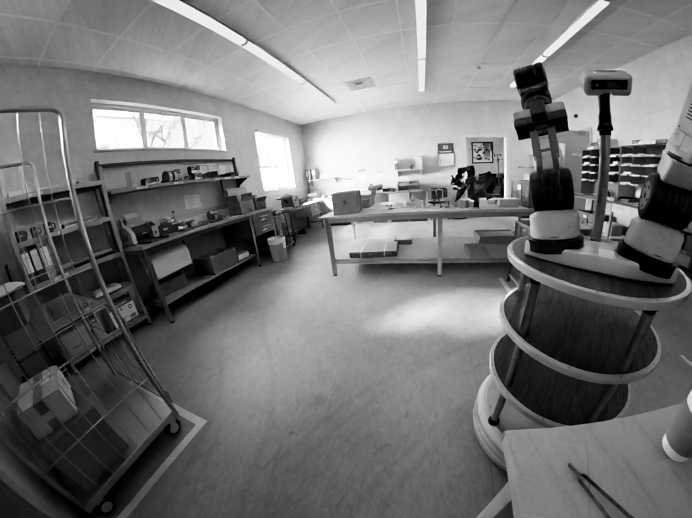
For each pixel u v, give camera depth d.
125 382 1.087
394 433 0.975
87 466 0.467
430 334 1.668
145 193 2.329
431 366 1.366
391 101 4.942
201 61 2.104
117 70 1.571
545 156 0.544
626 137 2.311
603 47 1.675
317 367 1.471
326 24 1.955
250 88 3.251
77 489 0.404
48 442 0.368
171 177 2.438
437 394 1.158
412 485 0.727
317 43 2.322
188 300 2.655
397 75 3.507
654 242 0.328
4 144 0.732
